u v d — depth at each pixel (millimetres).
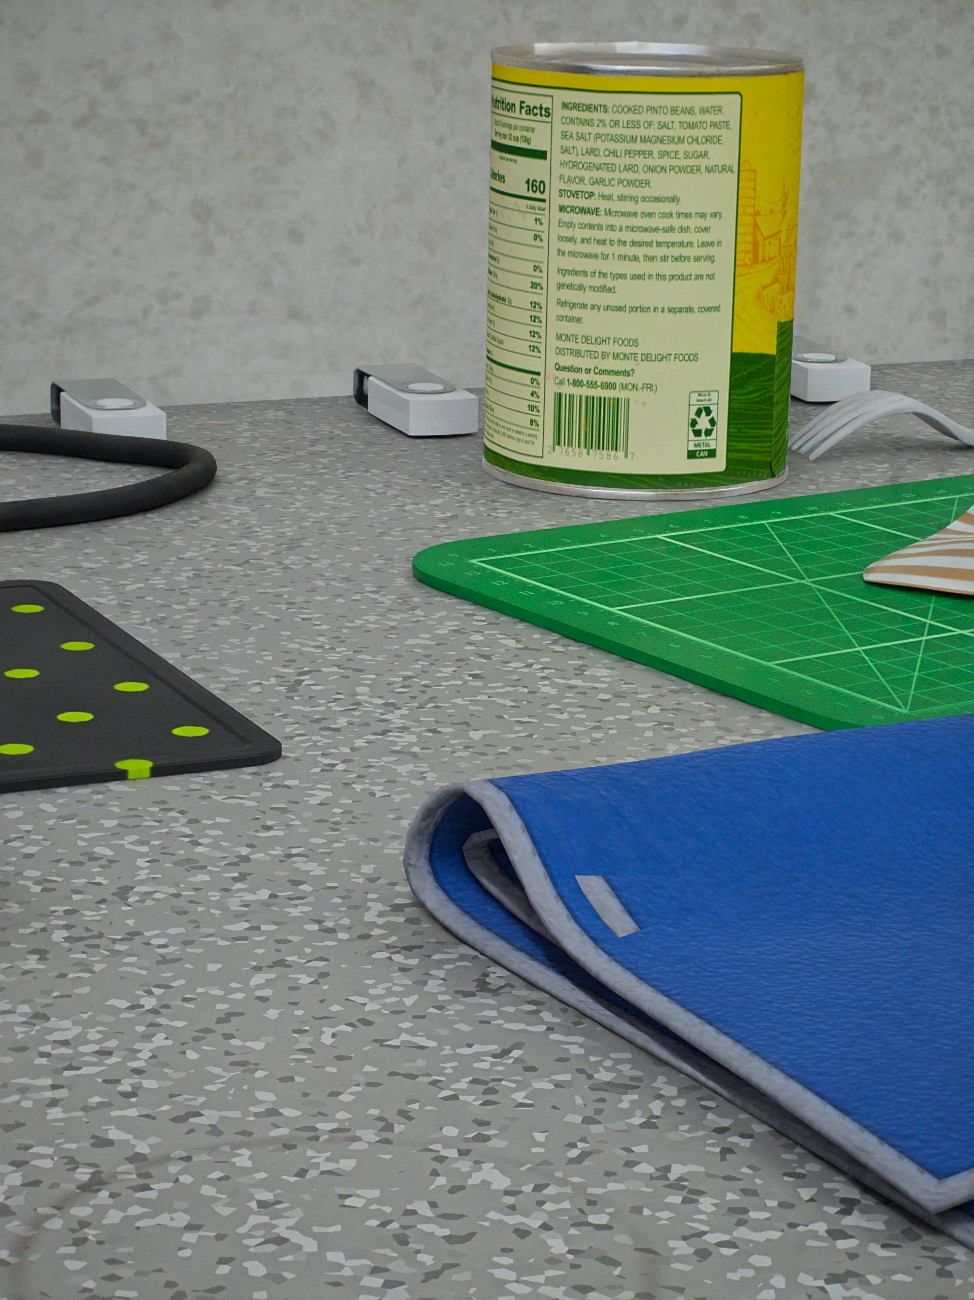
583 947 462
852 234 981
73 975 472
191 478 785
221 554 730
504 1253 386
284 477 813
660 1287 378
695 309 786
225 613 679
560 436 797
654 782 493
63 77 870
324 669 638
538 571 710
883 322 993
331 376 922
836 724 601
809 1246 389
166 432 865
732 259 787
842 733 516
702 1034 434
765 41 954
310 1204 398
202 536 747
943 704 613
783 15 955
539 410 799
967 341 1007
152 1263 381
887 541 746
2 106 865
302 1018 457
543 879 473
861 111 973
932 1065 424
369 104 908
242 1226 391
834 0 960
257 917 498
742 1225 395
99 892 507
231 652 648
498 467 816
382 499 790
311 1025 455
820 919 476
